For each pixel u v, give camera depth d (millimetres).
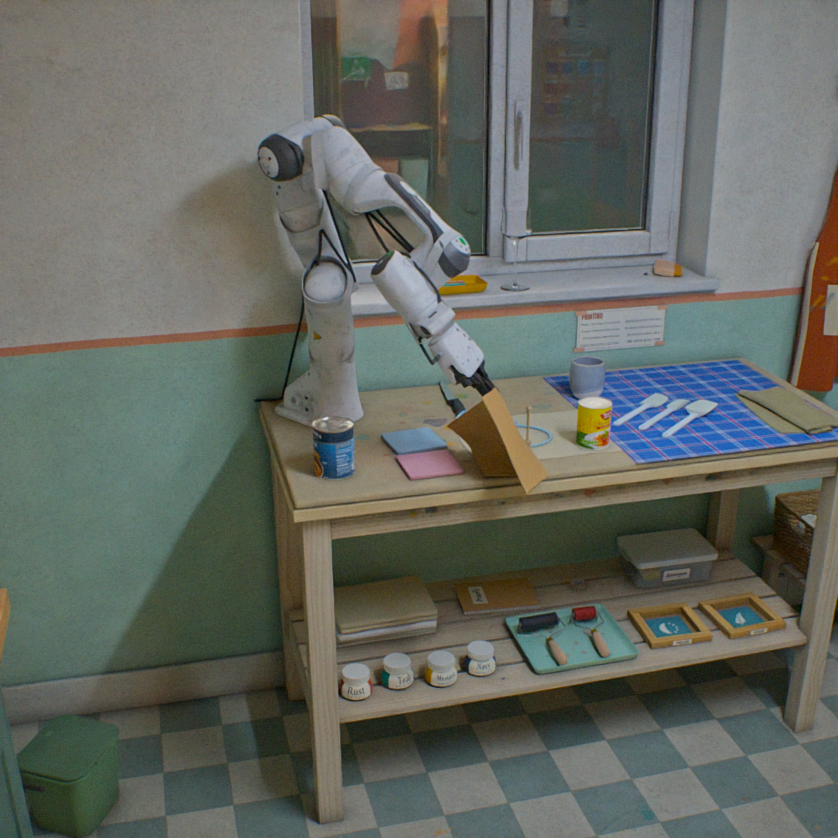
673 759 2739
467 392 2775
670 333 2969
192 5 2354
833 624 3331
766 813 2542
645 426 2521
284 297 2653
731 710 2929
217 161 2492
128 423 2668
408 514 2288
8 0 2253
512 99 2771
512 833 2496
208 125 2457
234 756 2762
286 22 2418
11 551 2710
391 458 2376
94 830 2497
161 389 2658
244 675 3004
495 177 2859
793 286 3016
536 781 2668
